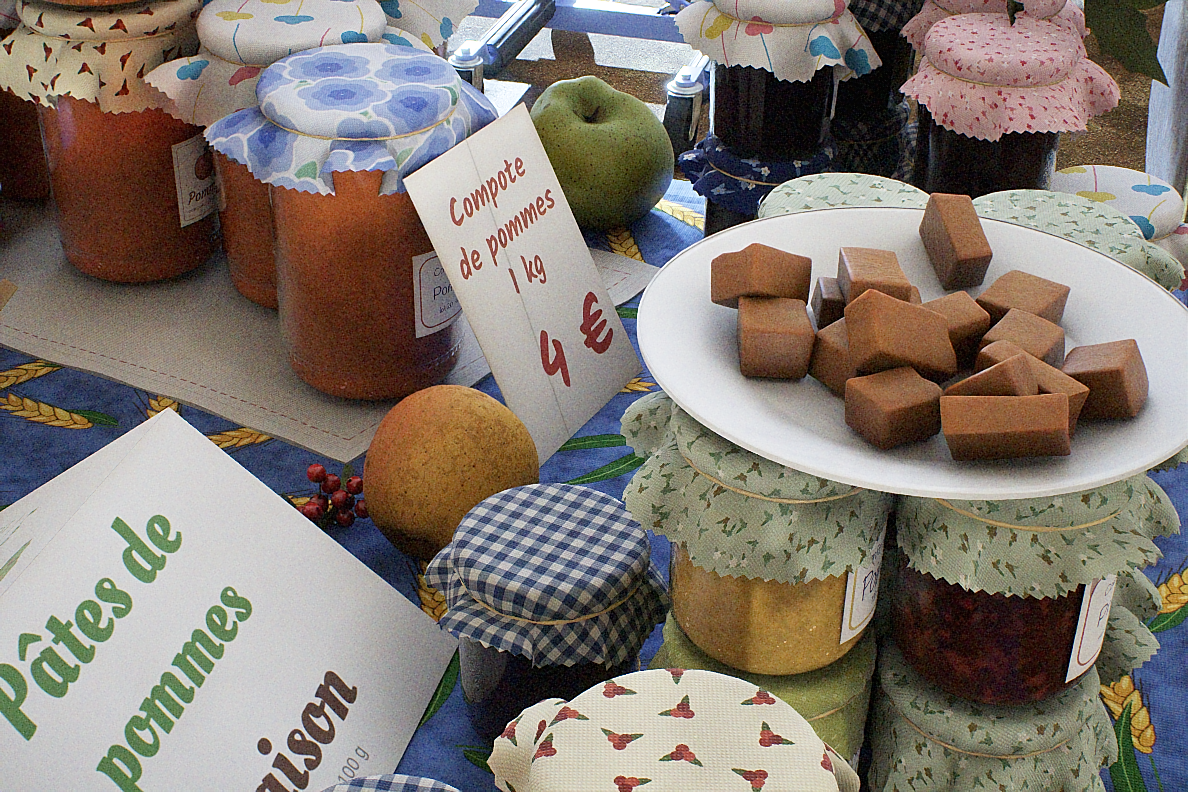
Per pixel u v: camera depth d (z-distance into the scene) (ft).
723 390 1.712
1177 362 1.757
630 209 3.275
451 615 1.973
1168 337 1.799
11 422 2.740
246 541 2.160
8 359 2.905
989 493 1.534
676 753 1.313
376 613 2.228
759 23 2.819
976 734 1.770
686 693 1.371
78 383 2.843
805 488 1.656
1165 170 6.117
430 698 2.197
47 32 2.847
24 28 2.895
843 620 1.773
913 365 1.694
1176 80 6.197
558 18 11.081
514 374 2.642
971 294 1.939
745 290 1.796
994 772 1.769
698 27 2.885
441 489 2.309
